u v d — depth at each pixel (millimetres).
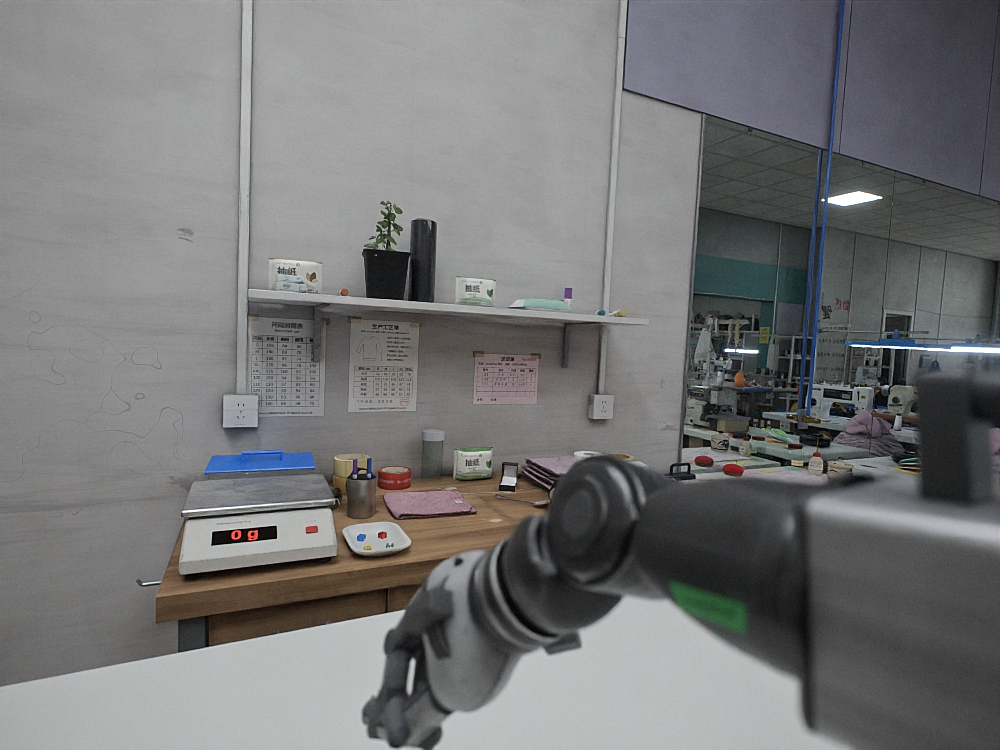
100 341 1338
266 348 1498
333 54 1514
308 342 1544
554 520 254
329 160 1531
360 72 1548
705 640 800
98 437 1351
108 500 1371
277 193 1481
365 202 1582
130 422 1378
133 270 1355
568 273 1895
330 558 1046
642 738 593
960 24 2755
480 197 1733
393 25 1577
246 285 1453
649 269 2045
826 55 2352
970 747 125
